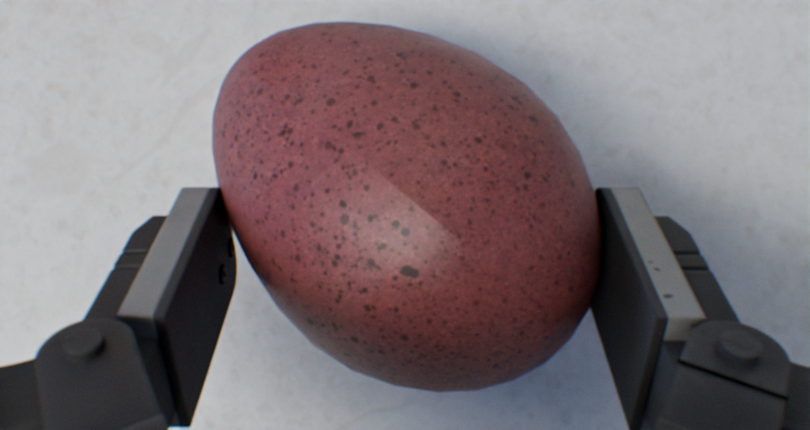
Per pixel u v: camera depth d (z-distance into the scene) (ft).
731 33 0.513
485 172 0.342
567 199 0.363
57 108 0.571
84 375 0.288
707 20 0.516
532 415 0.516
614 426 0.509
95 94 0.568
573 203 0.366
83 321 0.315
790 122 0.505
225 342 0.545
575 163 0.382
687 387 0.280
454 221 0.336
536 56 0.529
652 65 0.519
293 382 0.537
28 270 0.567
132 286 0.341
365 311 0.352
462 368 0.368
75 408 0.274
